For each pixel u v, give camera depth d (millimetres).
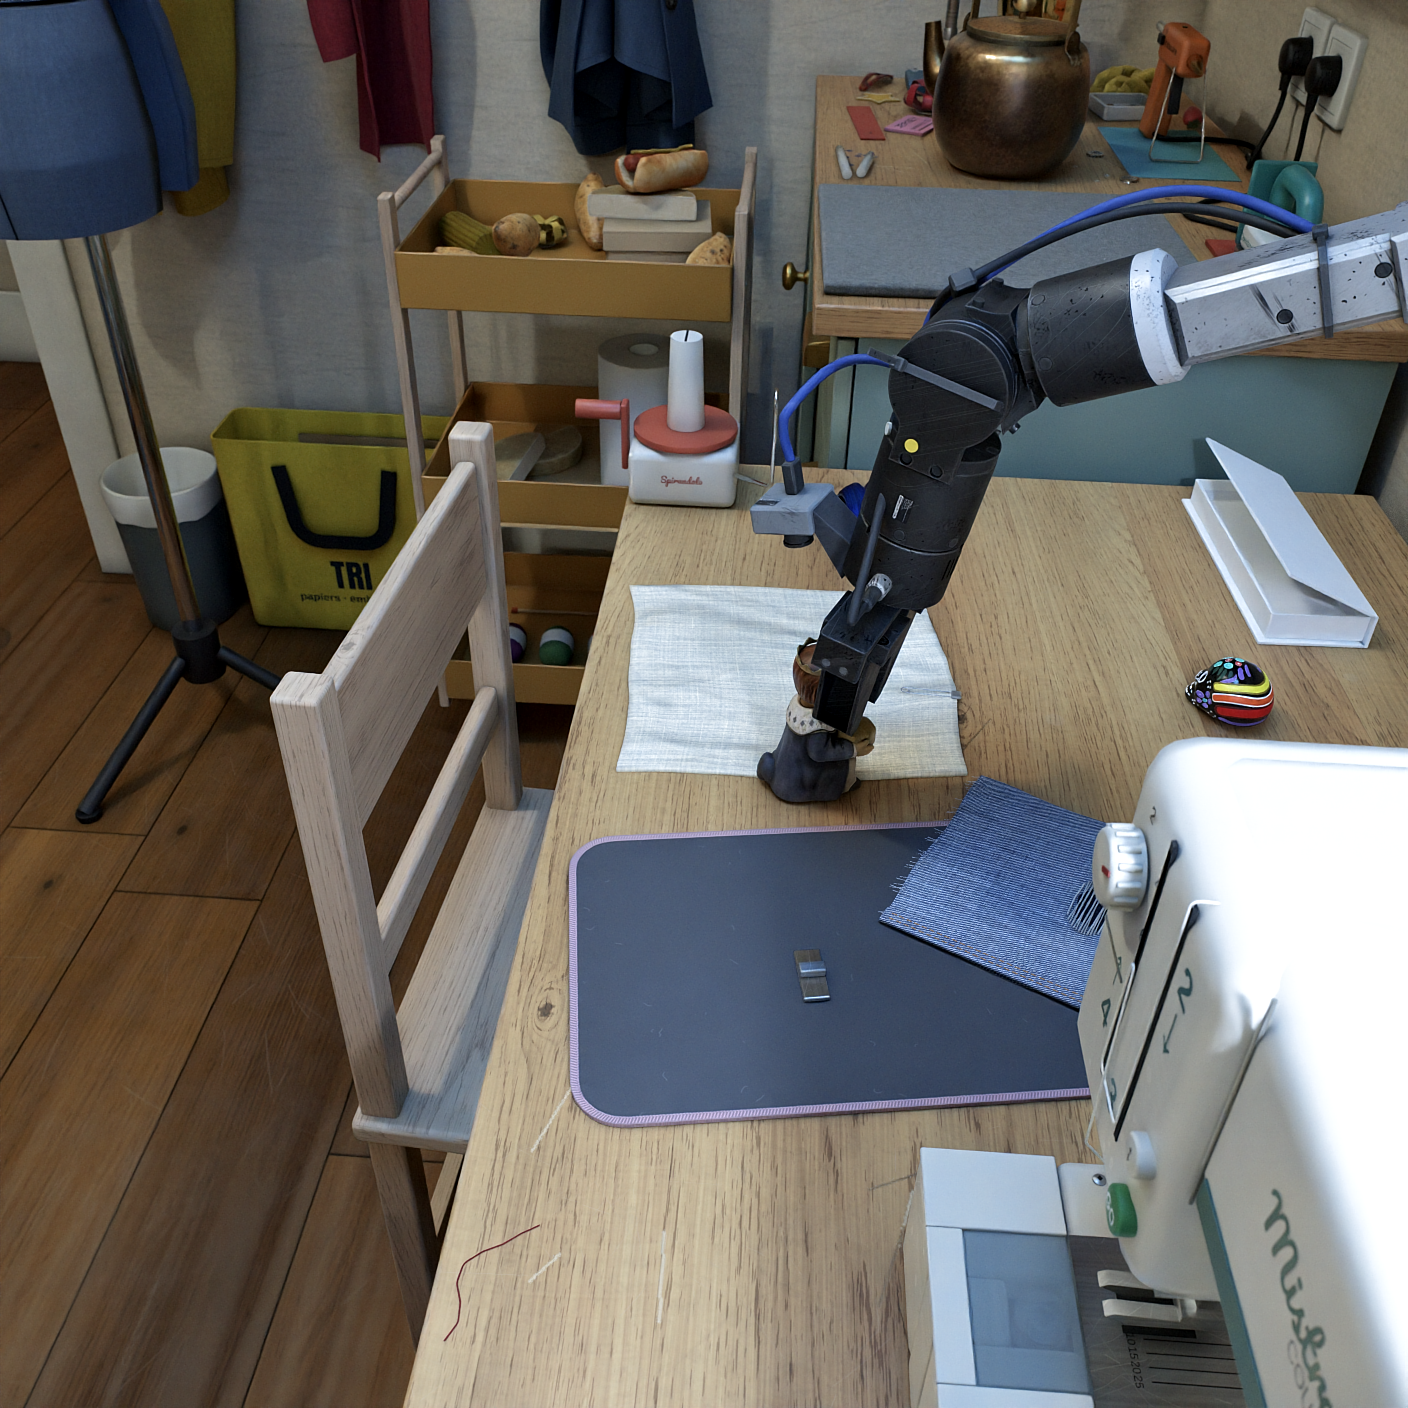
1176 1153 357
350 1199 1433
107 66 1411
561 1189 599
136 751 2036
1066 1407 452
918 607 697
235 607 2347
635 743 855
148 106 1554
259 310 2137
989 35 1355
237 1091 1541
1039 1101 642
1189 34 1453
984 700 905
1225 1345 470
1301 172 1149
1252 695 864
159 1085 1546
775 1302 559
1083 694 913
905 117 1626
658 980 696
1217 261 571
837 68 1866
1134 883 385
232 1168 1460
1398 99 1197
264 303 2130
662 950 713
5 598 2375
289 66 1913
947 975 702
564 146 1954
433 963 1111
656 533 1080
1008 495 1145
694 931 724
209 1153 1475
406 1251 1098
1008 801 811
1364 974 314
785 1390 529
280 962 1701
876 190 1346
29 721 2091
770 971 702
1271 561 1053
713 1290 562
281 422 2205
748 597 1000
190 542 2197
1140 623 986
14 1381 1269
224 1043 1596
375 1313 1331
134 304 2145
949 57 1389
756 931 725
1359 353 1107
